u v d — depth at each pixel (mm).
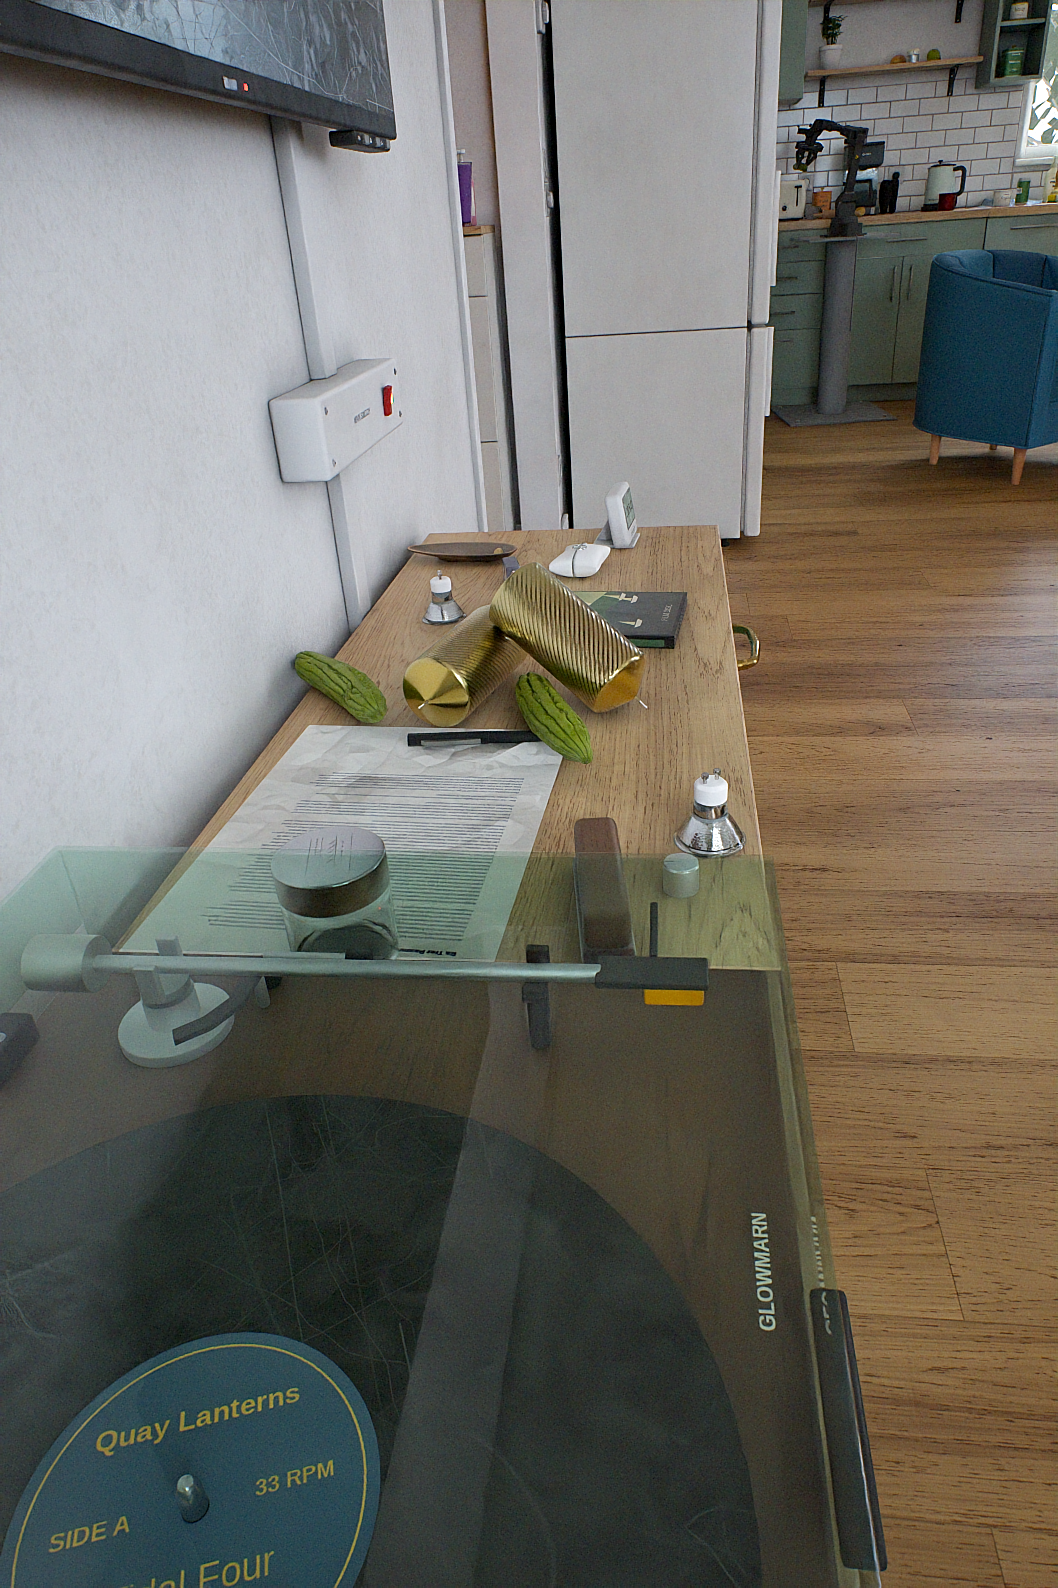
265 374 943
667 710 903
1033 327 3615
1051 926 1586
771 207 2950
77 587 647
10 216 581
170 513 766
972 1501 899
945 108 5471
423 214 1530
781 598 2975
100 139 671
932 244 5263
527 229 2860
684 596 1123
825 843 1830
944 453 4478
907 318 5438
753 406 3211
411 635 1111
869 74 5424
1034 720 2197
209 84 667
